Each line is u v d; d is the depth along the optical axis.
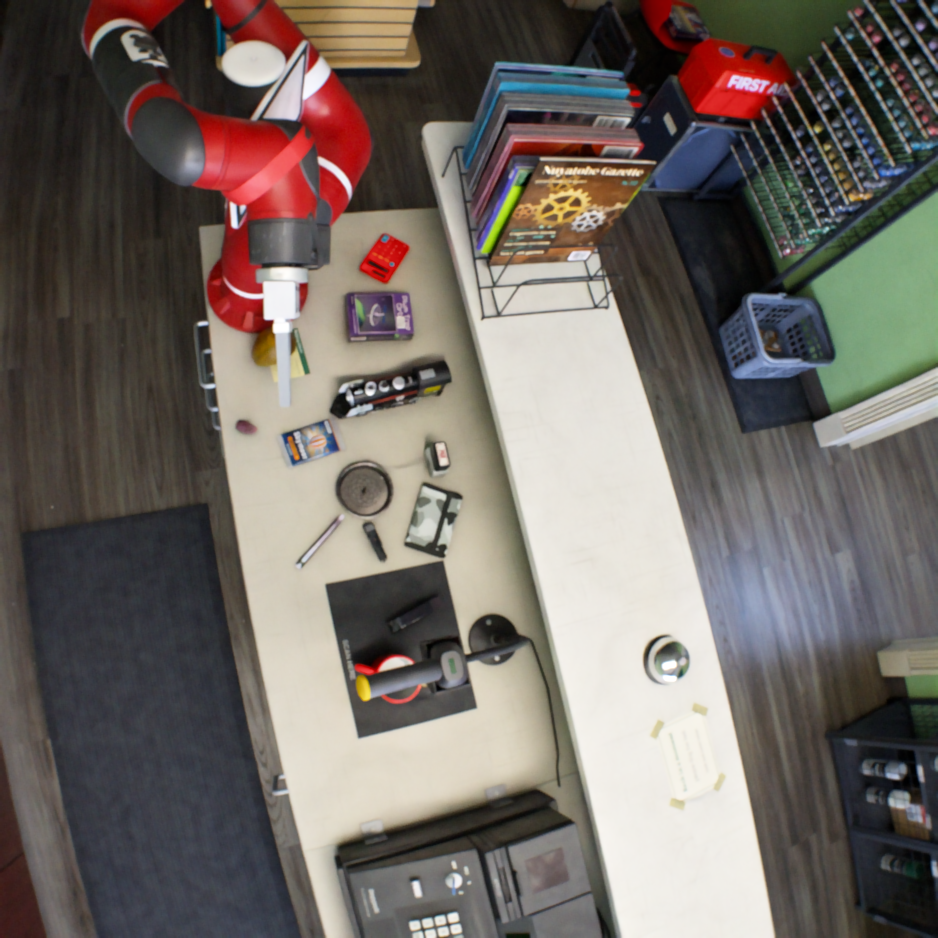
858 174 1.944
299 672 1.130
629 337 2.610
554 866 0.933
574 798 1.179
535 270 1.238
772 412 2.693
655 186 2.853
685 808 1.014
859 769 2.236
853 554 2.612
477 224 1.163
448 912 0.924
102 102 2.336
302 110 0.980
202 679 1.874
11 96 2.245
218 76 2.501
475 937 0.914
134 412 2.049
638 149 1.037
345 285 1.364
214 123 0.645
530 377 1.168
